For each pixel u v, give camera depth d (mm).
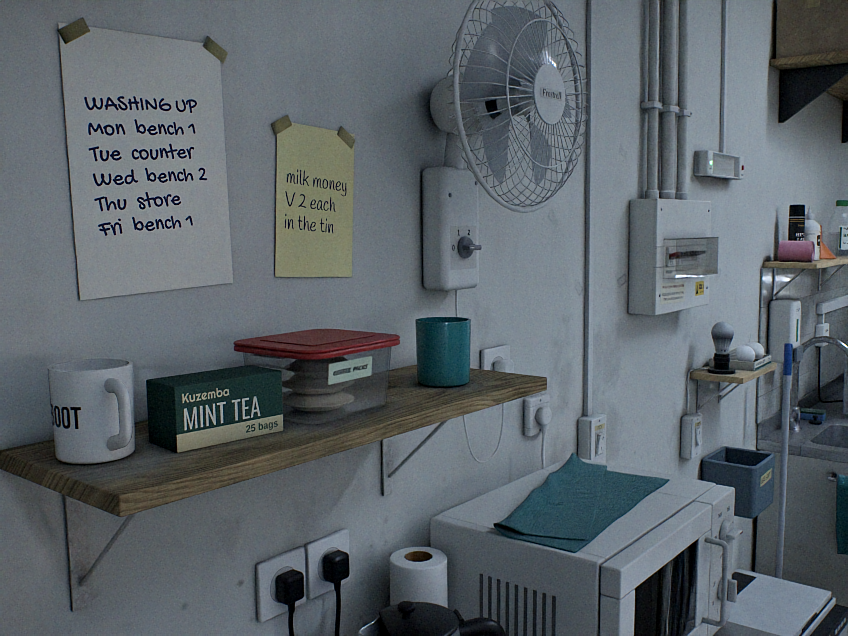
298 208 1153
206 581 1071
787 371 2615
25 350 871
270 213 1119
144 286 974
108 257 936
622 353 1972
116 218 941
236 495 1102
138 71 951
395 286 1325
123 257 951
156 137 975
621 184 1917
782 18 2681
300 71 1145
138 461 809
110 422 800
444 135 1400
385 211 1297
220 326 1066
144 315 980
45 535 899
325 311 1209
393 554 1281
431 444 1421
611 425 1949
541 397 1660
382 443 1317
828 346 3475
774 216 2826
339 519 1257
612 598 1138
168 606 1028
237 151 1070
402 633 1046
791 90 2766
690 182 2234
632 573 1153
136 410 979
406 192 1333
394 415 1000
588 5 1743
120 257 948
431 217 1344
